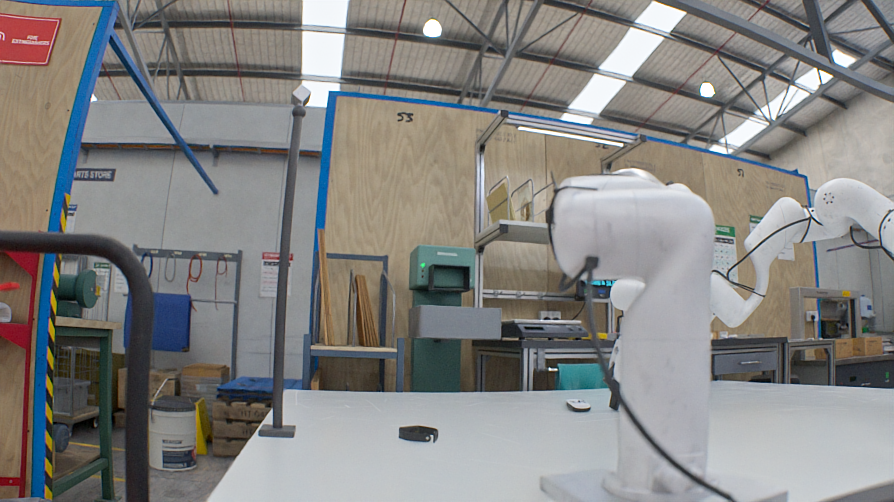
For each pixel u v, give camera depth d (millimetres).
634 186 578
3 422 1318
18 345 1304
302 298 4608
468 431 918
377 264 2516
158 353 4198
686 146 3114
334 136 2552
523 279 2692
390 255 2538
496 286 2650
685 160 3094
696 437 434
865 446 572
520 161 2788
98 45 1570
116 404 3713
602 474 534
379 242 2533
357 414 1082
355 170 2555
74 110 1521
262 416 3255
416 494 517
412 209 2599
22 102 1469
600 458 683
